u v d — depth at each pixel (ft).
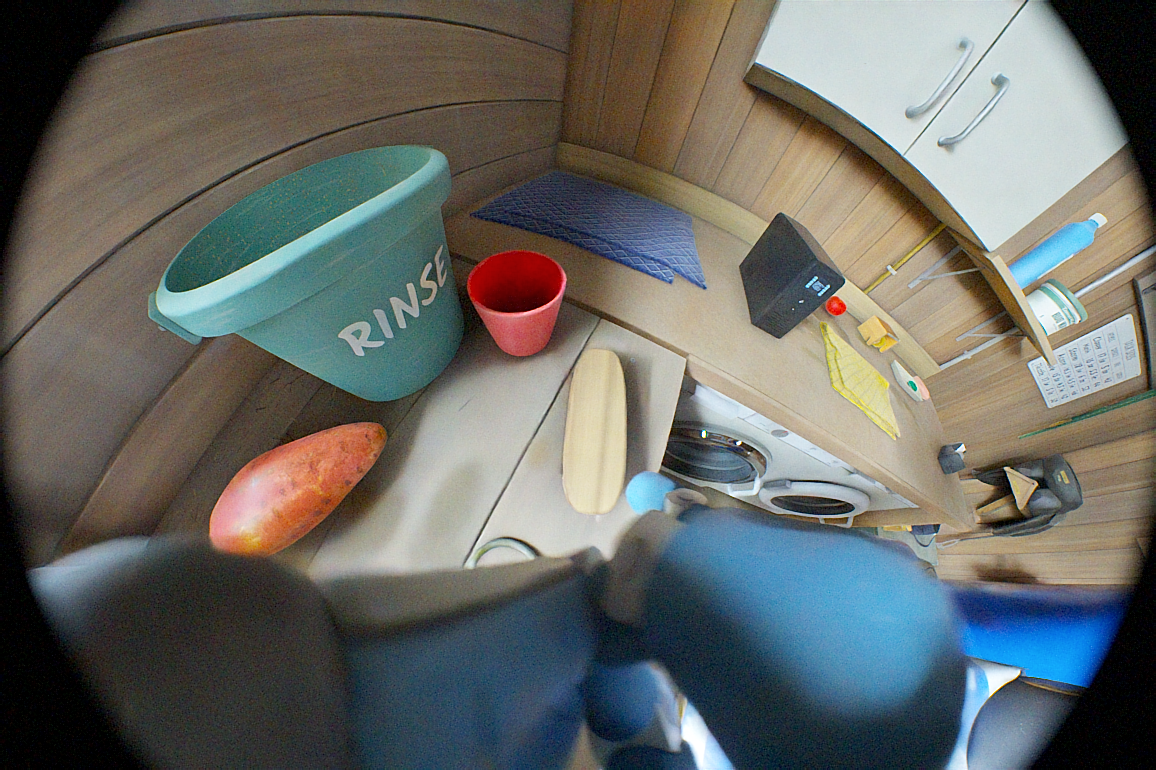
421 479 0.660
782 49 0.575
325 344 0.398
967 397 1.474
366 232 0.300
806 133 1.132
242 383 0.570
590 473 0.623
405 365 0.653
